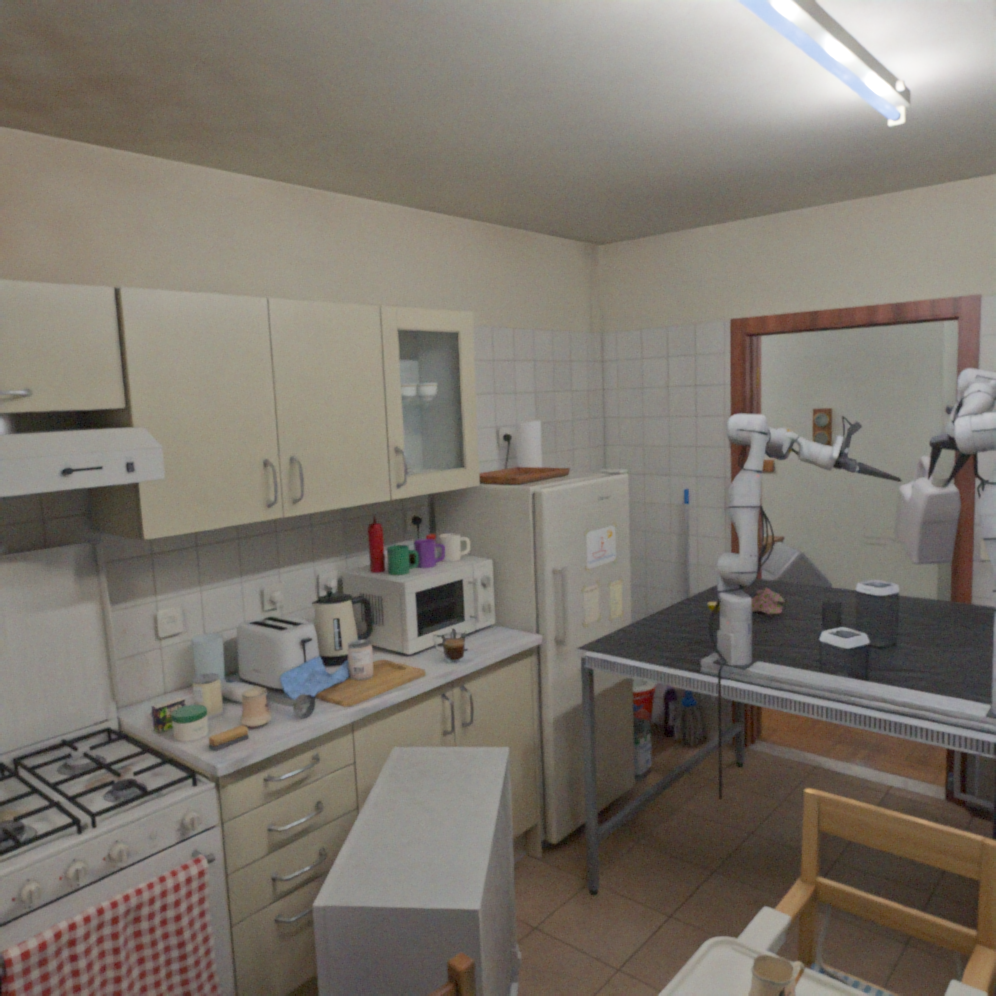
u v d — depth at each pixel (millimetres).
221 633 2710
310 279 2909
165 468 2190
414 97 2059
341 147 2440
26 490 1794
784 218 3631
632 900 2885
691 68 1945
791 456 5269
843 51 1777
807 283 3599
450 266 3440
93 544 2340
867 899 1658
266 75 1883
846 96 2180
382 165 2646
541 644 3076
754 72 1986
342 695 2452
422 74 1915
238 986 2162
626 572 3446
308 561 2962
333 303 2582
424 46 1763
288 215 2827
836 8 1663
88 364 2045
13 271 2187
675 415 4097
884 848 1639
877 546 4987
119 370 2104
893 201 3336
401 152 2514
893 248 3357
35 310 1946
